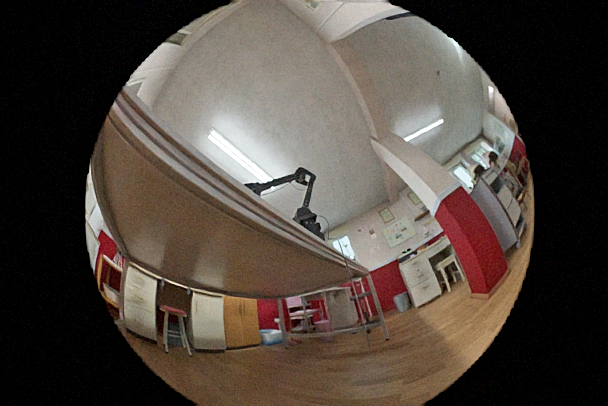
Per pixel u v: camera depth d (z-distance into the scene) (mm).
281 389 256
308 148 1590
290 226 324
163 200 174
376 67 789
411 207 2285
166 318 414
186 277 606
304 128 1376
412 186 1161
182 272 522
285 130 1354
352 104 1194
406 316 1062
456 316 345
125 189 100
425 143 1657
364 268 988
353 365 468
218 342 705
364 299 2008
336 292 1921
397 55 575
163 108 577
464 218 549
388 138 1346
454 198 654
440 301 827
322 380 350
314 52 676
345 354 690
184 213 218
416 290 1216
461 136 1423
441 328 364
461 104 812
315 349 960
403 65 677
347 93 1084
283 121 1266
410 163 1037
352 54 613
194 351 447
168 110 642
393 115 1298
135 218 166
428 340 343
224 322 1002
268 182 681
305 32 453
